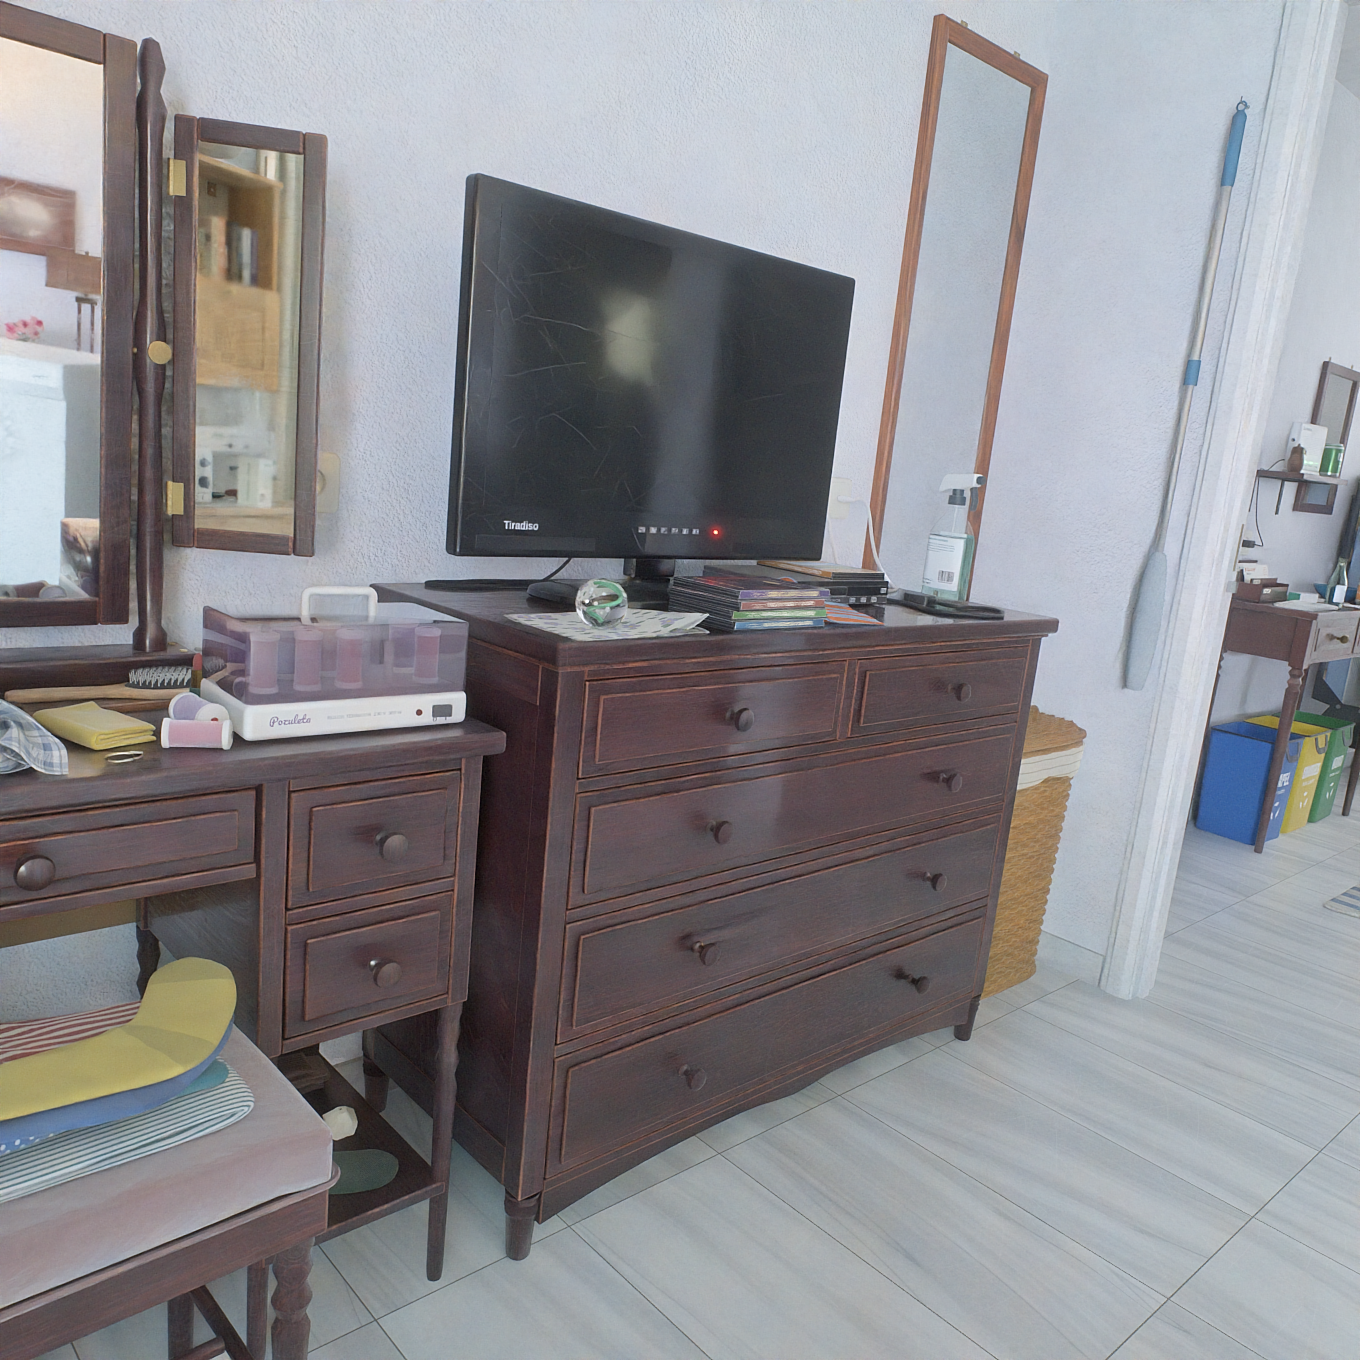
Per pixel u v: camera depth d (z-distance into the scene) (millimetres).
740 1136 1849
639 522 1665
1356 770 4177
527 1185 1490
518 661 1403
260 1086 1063
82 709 1178
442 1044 1397
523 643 1357
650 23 1781
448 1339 1377
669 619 1478
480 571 1790
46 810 1001
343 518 1616
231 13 1377
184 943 1387
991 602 2691
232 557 1521
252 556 1539
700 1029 1651
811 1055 1870
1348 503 4371
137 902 1495
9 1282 839
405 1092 1703
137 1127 951
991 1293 1547
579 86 1720
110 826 1069
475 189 1379
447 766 1297
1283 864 3566
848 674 1716
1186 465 2330
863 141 2157
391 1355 1345
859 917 1866
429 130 1577
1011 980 2494
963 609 2060
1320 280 3733
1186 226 2298
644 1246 1571
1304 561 4190
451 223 1629
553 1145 1506
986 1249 1635
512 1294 1459
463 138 1613
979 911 2146
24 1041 987
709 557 1779
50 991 1485
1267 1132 2017
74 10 1269
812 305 1808
